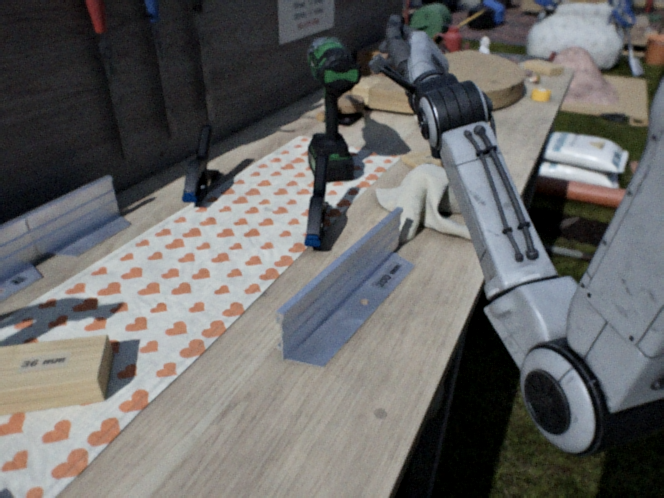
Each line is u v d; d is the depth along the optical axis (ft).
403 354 2.024
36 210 2.465
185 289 2.348
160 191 3.196
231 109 3.959
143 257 2.564
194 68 3.476
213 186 3.266
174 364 1.953
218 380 1.896
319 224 2.548
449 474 4.669
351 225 2.873
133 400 1.805
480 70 5.095
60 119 2.681
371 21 5.855
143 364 1.951
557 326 1.559
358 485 1.552
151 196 3.137
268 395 1.840
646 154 1.105
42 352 1.832
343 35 5.322
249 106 4.161
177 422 1.736
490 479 4.597
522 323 1.632
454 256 2.622
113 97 2.840
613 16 16.721
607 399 1.324
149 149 3.301
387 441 1.684
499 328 1.763
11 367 1.769
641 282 1.168
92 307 2.231
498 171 1.803
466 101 1.917
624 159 9.729
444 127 1.932
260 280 2.415
